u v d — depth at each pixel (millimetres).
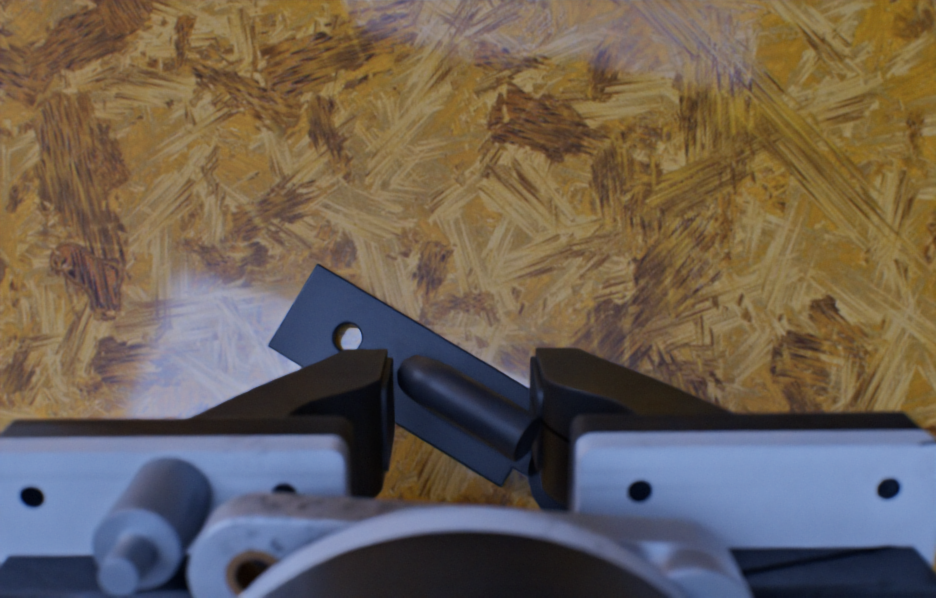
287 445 110
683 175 221
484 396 160
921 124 219
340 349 218
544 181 223
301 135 228
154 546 97
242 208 227
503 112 225
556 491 167
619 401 152
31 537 111
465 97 227
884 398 211
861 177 218
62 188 230
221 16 233
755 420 116
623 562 84
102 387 223
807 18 224
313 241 224
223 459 108
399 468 216
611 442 110
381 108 228
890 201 217
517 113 225
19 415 223
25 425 115
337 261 223
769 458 109
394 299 221
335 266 223
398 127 227
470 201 223
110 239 228
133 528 97
